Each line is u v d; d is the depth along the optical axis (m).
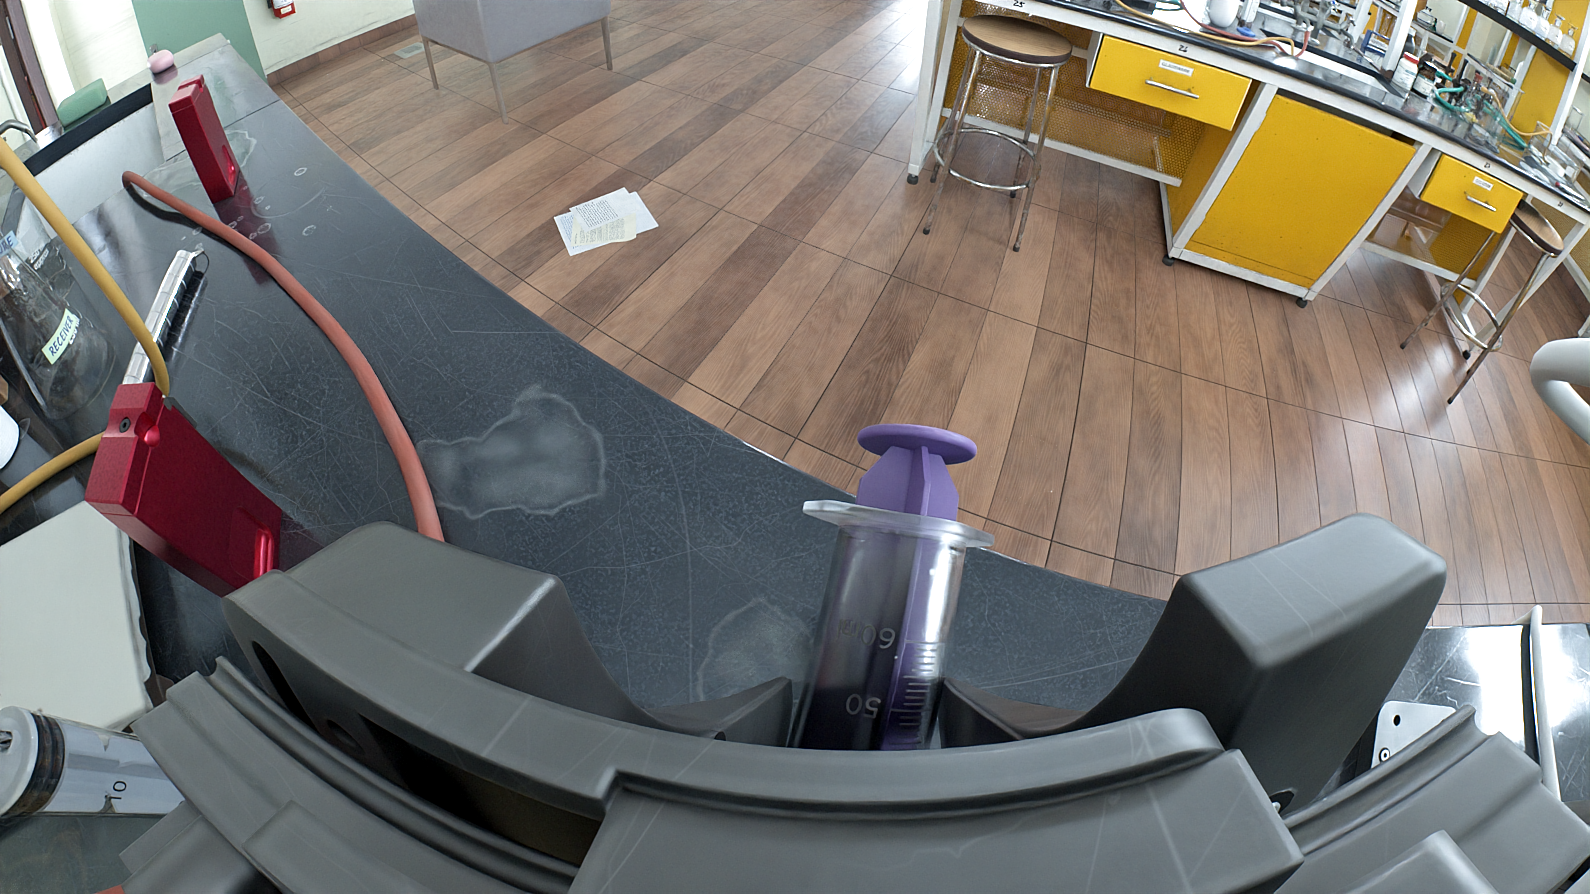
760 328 1.394
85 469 0.104
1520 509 0.502
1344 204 1.185
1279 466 0.963
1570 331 0.950
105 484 0.063
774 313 1.442
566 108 2.327
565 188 1.840
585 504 0.204
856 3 3.845
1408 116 0.943
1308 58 1.350
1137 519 0.920
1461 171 0.882
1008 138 1.843
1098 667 0.143
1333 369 1.193
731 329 1.384
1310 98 1.205
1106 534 0.901
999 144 2.276
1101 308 1.481
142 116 0.509
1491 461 0.699
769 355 1.320
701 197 1.856
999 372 1.292
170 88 0.501
